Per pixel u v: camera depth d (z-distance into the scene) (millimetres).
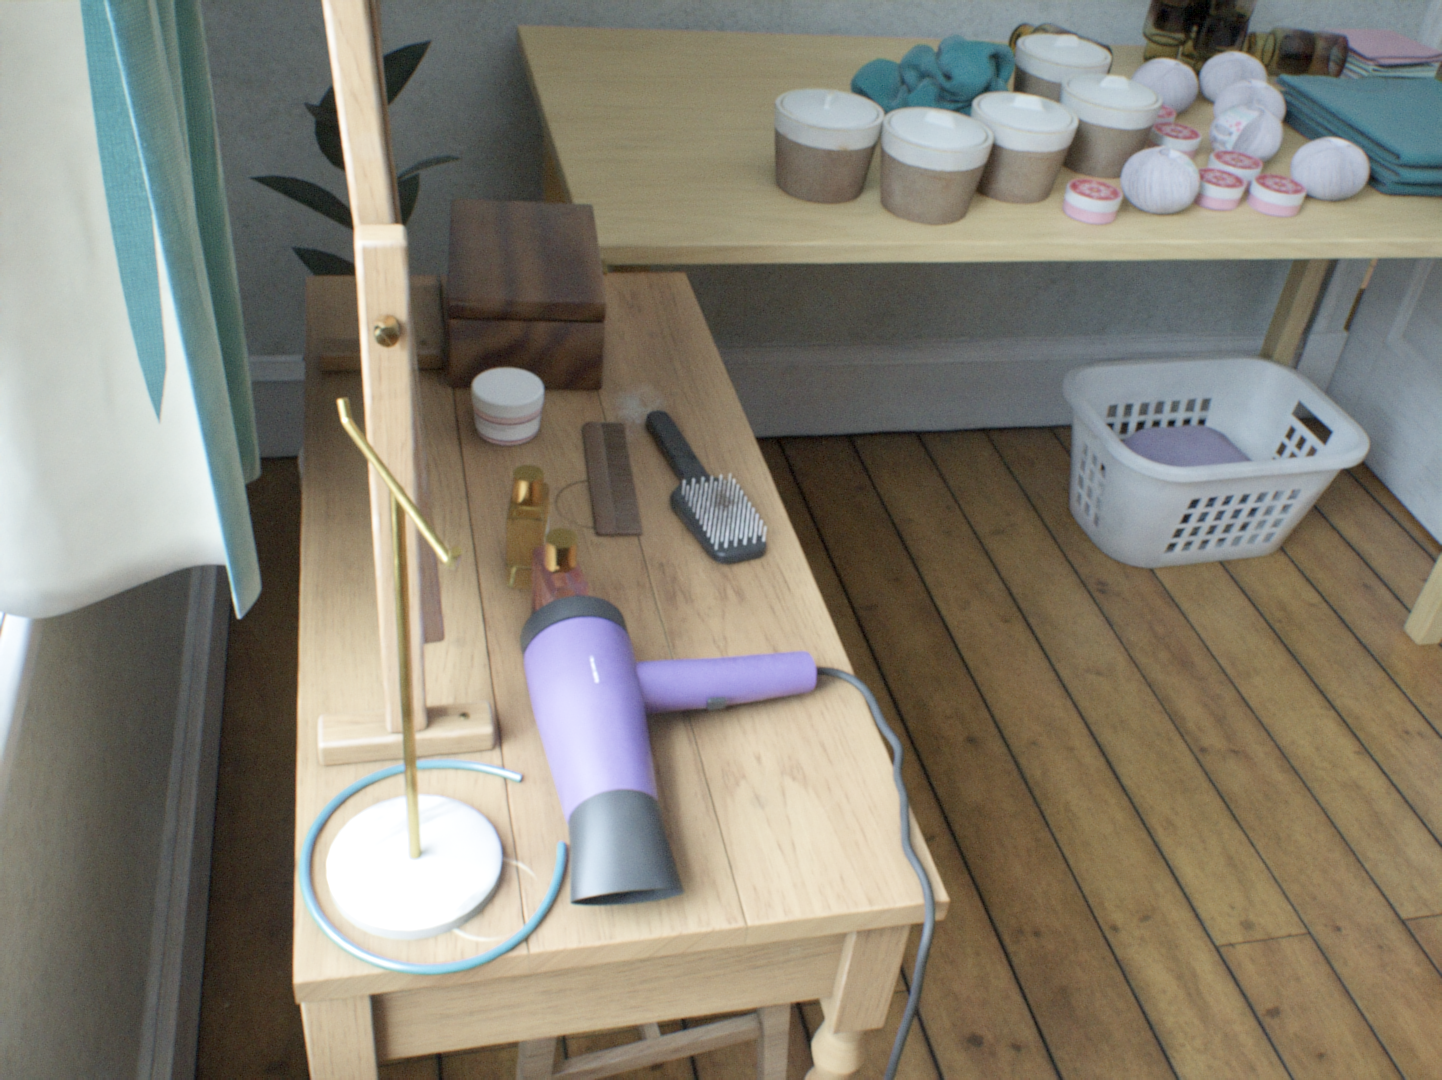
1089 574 2516
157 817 1572
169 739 1686
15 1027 964
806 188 1737
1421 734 2268
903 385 2751
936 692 2226
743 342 2634
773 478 2651
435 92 2225
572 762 930
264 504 2426
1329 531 2706
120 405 920
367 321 787
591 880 877
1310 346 2919
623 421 1366
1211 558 2573
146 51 768
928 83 1886
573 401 1385
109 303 884
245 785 1930
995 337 2759
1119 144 1875
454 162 2300
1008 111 1775
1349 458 2438
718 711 1063
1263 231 1826
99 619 1320
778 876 944
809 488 2636
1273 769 2168
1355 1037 1794
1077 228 1772
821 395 2720
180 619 1830
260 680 2092
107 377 904
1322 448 2588
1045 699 2240
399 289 780
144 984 1439
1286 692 2316
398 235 769
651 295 1576
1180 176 1787
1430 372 2720
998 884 1931
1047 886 1937
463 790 975
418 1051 955
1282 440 2682
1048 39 2031
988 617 2389
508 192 2352
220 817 1882
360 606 1114
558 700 963
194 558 1010
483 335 1351
